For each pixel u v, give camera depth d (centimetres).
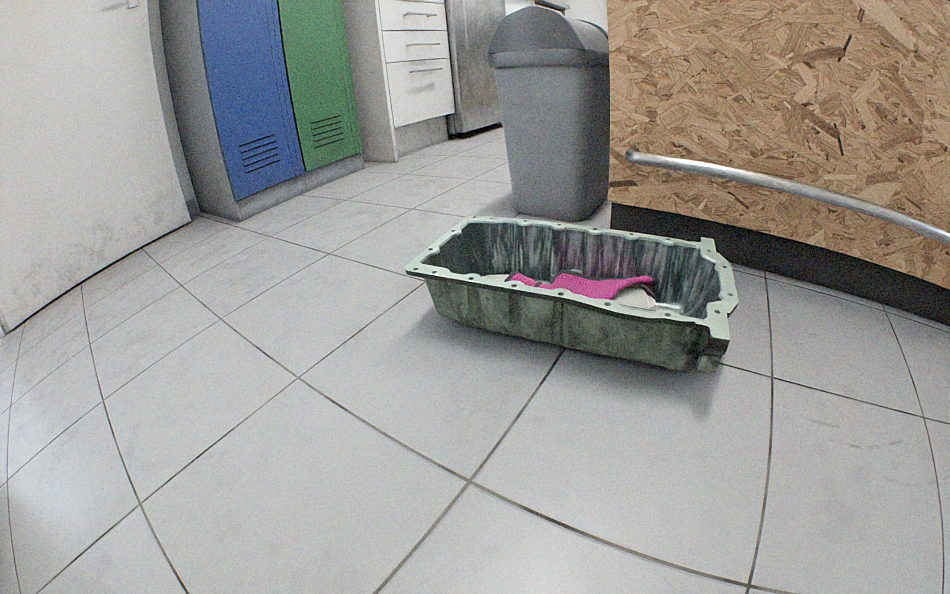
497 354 54.3
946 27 17.3
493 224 67.1
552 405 45.3
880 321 46.2
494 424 43.7
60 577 18.6
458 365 53.0
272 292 75.4
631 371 48.4
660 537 28.9
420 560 30.0
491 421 44.1
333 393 49.7
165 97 117.3
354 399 48.6
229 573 27.0
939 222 34.1
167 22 98.1
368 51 144.6
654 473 35.1
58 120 73.8
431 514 34.2
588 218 93.4
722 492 31.2
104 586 20.8
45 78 63.1
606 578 26.6
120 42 83.8
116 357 58.3
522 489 35.9
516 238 67.3
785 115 48.6
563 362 51.5
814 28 37.6
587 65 71.1
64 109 74.5
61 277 88.7
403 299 68.7
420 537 32.1
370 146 170.3
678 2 49.8
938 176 31.5
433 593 27.1
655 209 71.7
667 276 57.2
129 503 31.6
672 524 29.7
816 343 46.1
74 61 70.9
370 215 108.9
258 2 98.6
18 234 69.9
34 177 71.4
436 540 31.7
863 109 38.3
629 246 58.2
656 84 60.0
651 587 24.9
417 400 47.9
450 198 114.6
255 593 25.7
